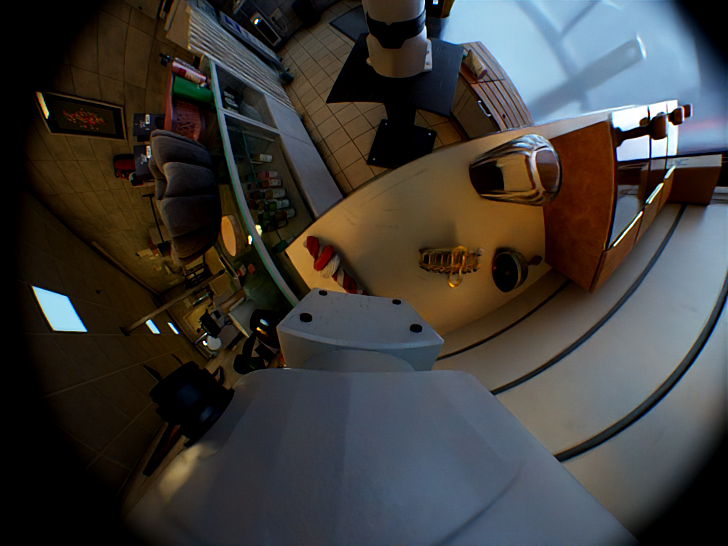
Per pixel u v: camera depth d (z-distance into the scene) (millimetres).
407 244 186
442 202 160
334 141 875
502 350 133
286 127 490
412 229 178
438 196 158
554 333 82
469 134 648
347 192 1047
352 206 175
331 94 188
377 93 188
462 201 155
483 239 168
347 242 194
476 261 182
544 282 157
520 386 67
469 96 355
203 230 164
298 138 604
